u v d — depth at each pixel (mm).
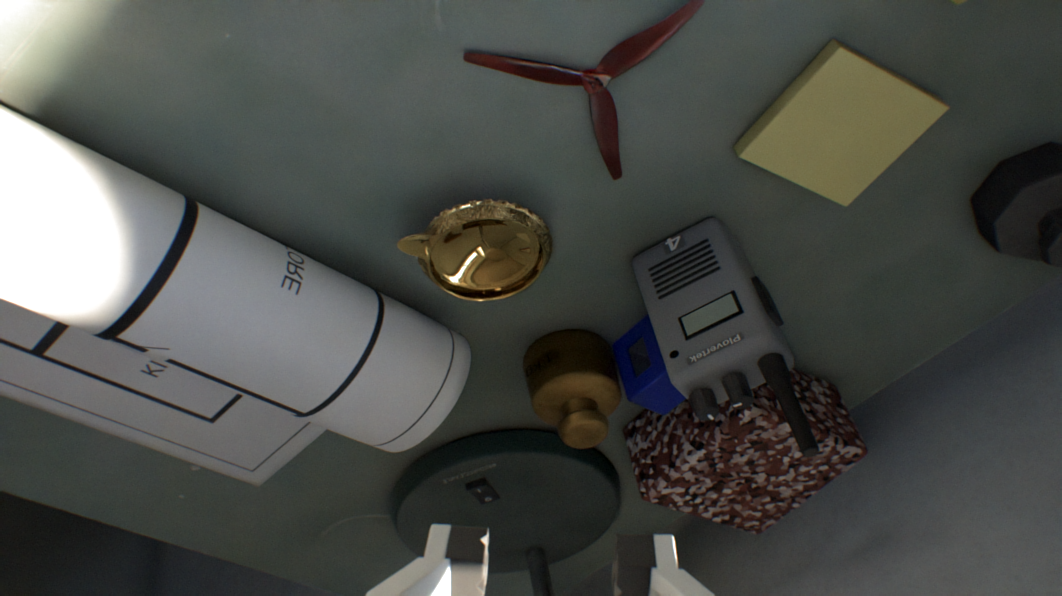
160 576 1540
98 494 693
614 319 639
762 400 630
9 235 458
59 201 463
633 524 794
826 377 702
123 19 469
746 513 689
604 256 603
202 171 529
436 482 693
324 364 538
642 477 671
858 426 771
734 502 678
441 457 691
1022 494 656
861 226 611
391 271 591
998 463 677
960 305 669
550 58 509
